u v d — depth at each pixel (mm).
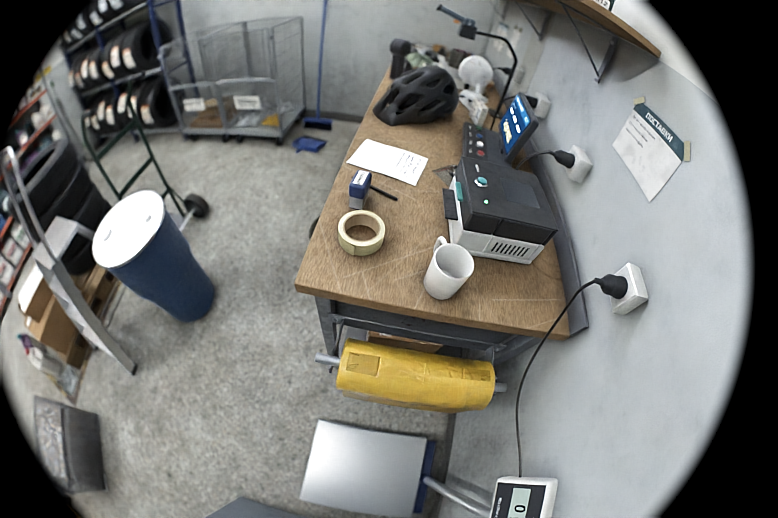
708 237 196
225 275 1545
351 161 781
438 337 713
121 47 1247
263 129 2071
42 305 811
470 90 1081
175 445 990
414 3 1459
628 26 210
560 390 537
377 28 1701
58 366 969
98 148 2321
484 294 585
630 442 265
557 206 693
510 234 549
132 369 1126
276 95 1779
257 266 1598
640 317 347
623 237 429
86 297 1168
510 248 588
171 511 770
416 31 1669
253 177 2012
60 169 812
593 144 540
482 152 809
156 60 1629
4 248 985
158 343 1267
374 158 801
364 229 652
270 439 1103
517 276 618
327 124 2353
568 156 577
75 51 1176
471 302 572
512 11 1047
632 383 320
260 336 1377
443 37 1665
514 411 710
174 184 1941
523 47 966
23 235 1243
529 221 515
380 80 2121
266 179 2005
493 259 639
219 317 1404
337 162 2162
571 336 559
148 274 893
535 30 737
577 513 286
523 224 519
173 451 969
